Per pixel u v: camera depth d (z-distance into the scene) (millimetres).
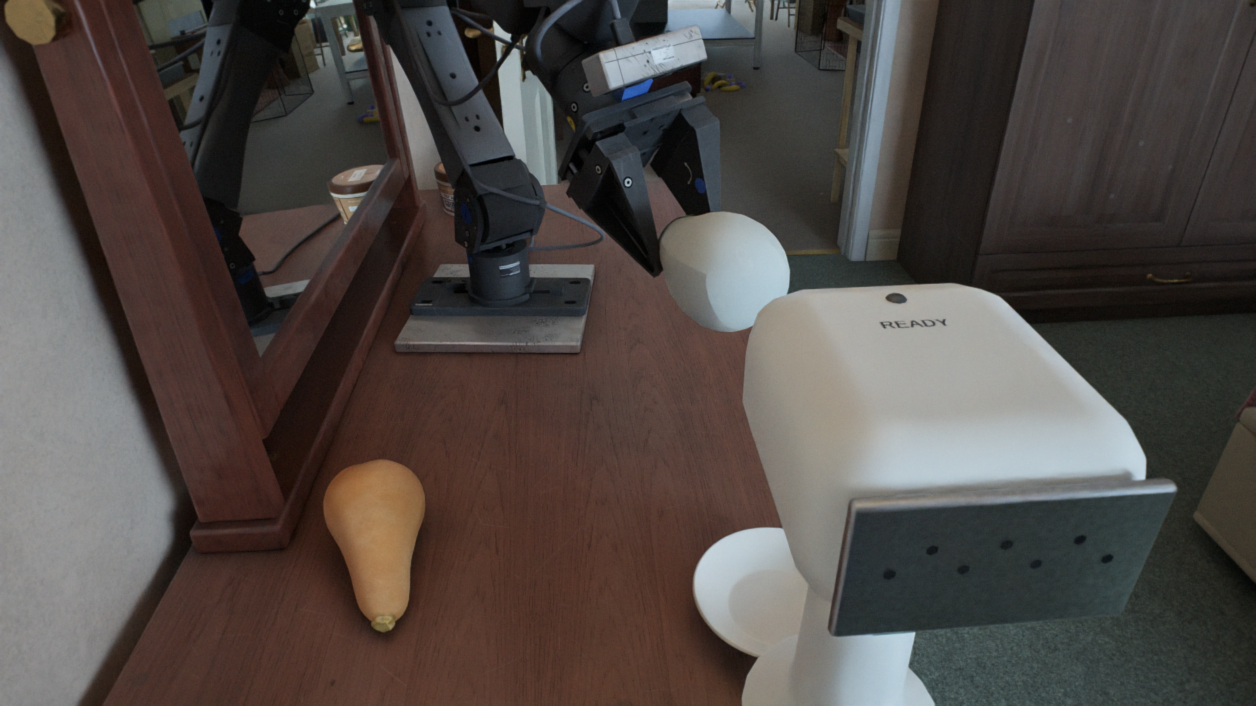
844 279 2868
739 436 670
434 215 1121
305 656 484
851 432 210
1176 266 2450
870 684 312
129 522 527
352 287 876
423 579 537
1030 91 2123
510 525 581
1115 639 1503
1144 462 210
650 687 463
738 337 813
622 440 667
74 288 482
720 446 658
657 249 579
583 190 581
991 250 2365
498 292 827
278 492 564
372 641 493
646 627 500
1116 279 2452
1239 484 1565
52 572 449
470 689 463
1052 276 2430
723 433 674
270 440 637
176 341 479
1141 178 2281
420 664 478
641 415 698
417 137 1525
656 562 548
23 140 442
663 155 620
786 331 259
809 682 328
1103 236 2369
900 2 2532
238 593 527
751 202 3556
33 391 442
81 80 398
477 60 2486
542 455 651
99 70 397
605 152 542
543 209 791
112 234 441
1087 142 2212
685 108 583
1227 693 1396
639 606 515
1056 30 2052
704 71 5975
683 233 504
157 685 466
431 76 775
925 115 2684
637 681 466
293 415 666
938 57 2562
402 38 775
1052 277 2431
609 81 516
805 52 6583
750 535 537
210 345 485
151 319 470
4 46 430
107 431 509
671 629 498
